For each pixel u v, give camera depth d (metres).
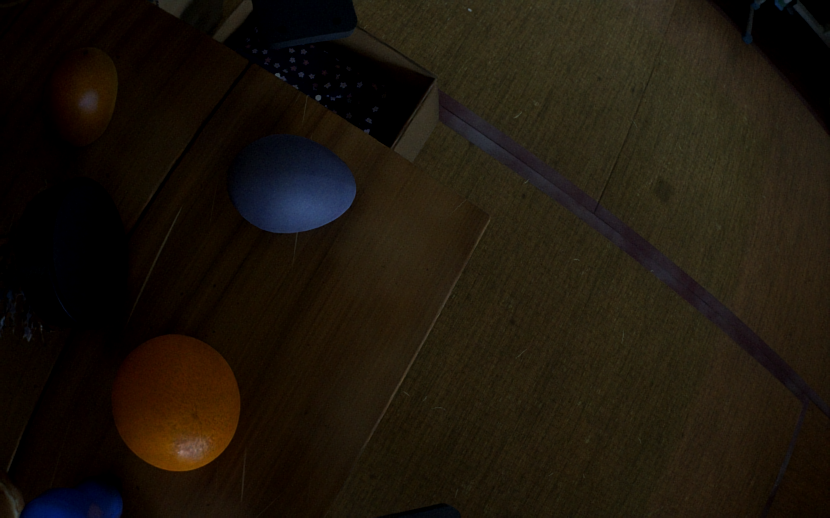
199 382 0.308
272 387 0.389
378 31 1.216
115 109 0.384
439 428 1.134
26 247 0.285
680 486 1.261
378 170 0.428
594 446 1.213
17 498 0.306
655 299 1.303
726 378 1.336
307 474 0.386
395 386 0.410
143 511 0.352
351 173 0.385
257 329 0.392
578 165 1.296
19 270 0.288
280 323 0.396
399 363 0.413
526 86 1.290
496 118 1.258
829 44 1.619
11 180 0.356
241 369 0.385
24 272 0.287
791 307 1.440
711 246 1.373
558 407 1.203
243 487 0.374
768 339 1.396
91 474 0.346
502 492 1.148
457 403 1.150
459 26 1.270
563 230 1.261
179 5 0.885
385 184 0.428
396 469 1.102
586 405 1.221
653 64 1.410
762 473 1.342
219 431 0.314
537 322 1.216
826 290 1.506
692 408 1.295
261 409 0.385
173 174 0.390
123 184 0.380
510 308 1.205
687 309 1.325
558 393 1.207
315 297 0.405
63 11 0.380
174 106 0.396
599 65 1.357
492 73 1.272
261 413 0.384
